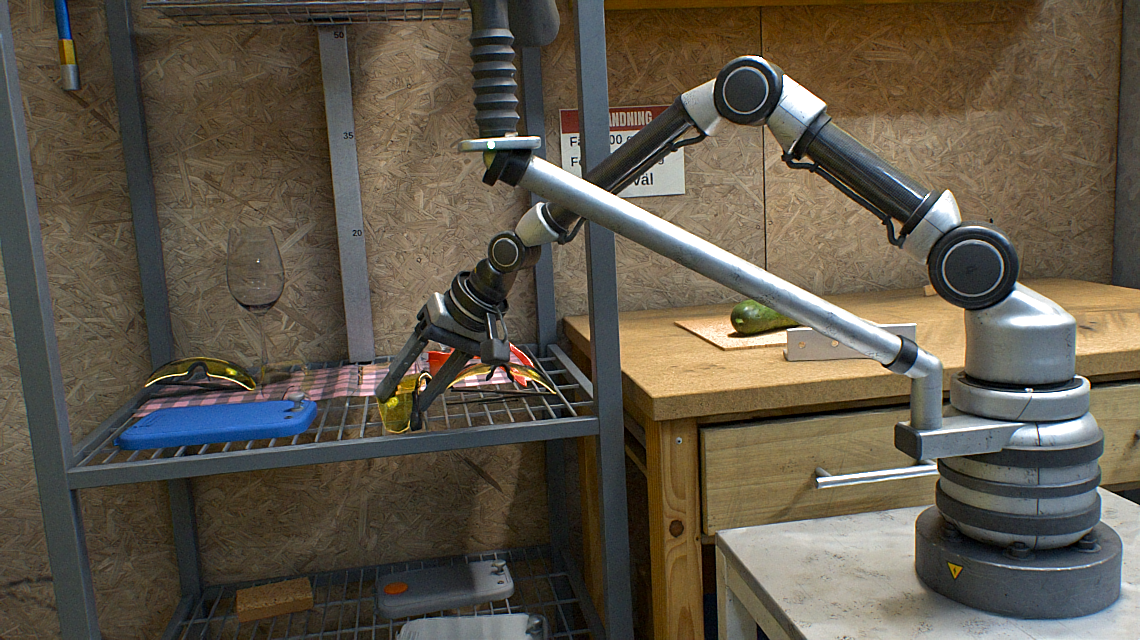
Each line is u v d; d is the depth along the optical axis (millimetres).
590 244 1072
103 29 1412
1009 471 812
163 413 1170
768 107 871
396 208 1532
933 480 1118
